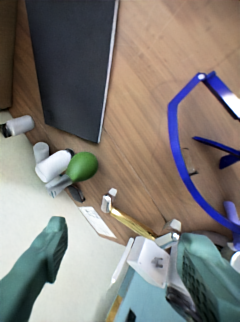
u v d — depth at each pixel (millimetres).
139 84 120
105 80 135
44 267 57
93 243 454
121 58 117
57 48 154
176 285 137
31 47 197
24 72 253
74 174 192
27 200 394
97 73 137
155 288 400
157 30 85
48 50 166
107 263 451
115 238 364
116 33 107
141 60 106
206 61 76
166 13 76
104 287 408
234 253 103
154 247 225
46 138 345
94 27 109
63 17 123
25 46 206
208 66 76
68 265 380
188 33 75
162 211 183
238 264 101
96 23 106
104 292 401
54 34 144
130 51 108
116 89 140
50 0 120
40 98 263
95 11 100
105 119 175
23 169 424
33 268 51
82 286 374
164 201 171
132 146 166
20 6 161
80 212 475
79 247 422
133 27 95
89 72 143
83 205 408
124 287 360
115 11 93
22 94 311
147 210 206
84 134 211
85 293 370
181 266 57
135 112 139
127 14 92
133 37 99
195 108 96
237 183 96
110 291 413
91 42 121
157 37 88
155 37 89
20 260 55
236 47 65
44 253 61
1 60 235
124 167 196
